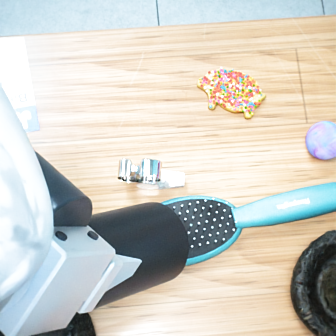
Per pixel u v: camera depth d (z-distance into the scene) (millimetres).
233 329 648
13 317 331
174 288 656
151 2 1732
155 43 721
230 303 654
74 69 710
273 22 733
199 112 703
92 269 352
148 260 444
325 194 663
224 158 691
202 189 682
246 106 701
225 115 703
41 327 348
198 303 653
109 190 678
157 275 457
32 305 328
